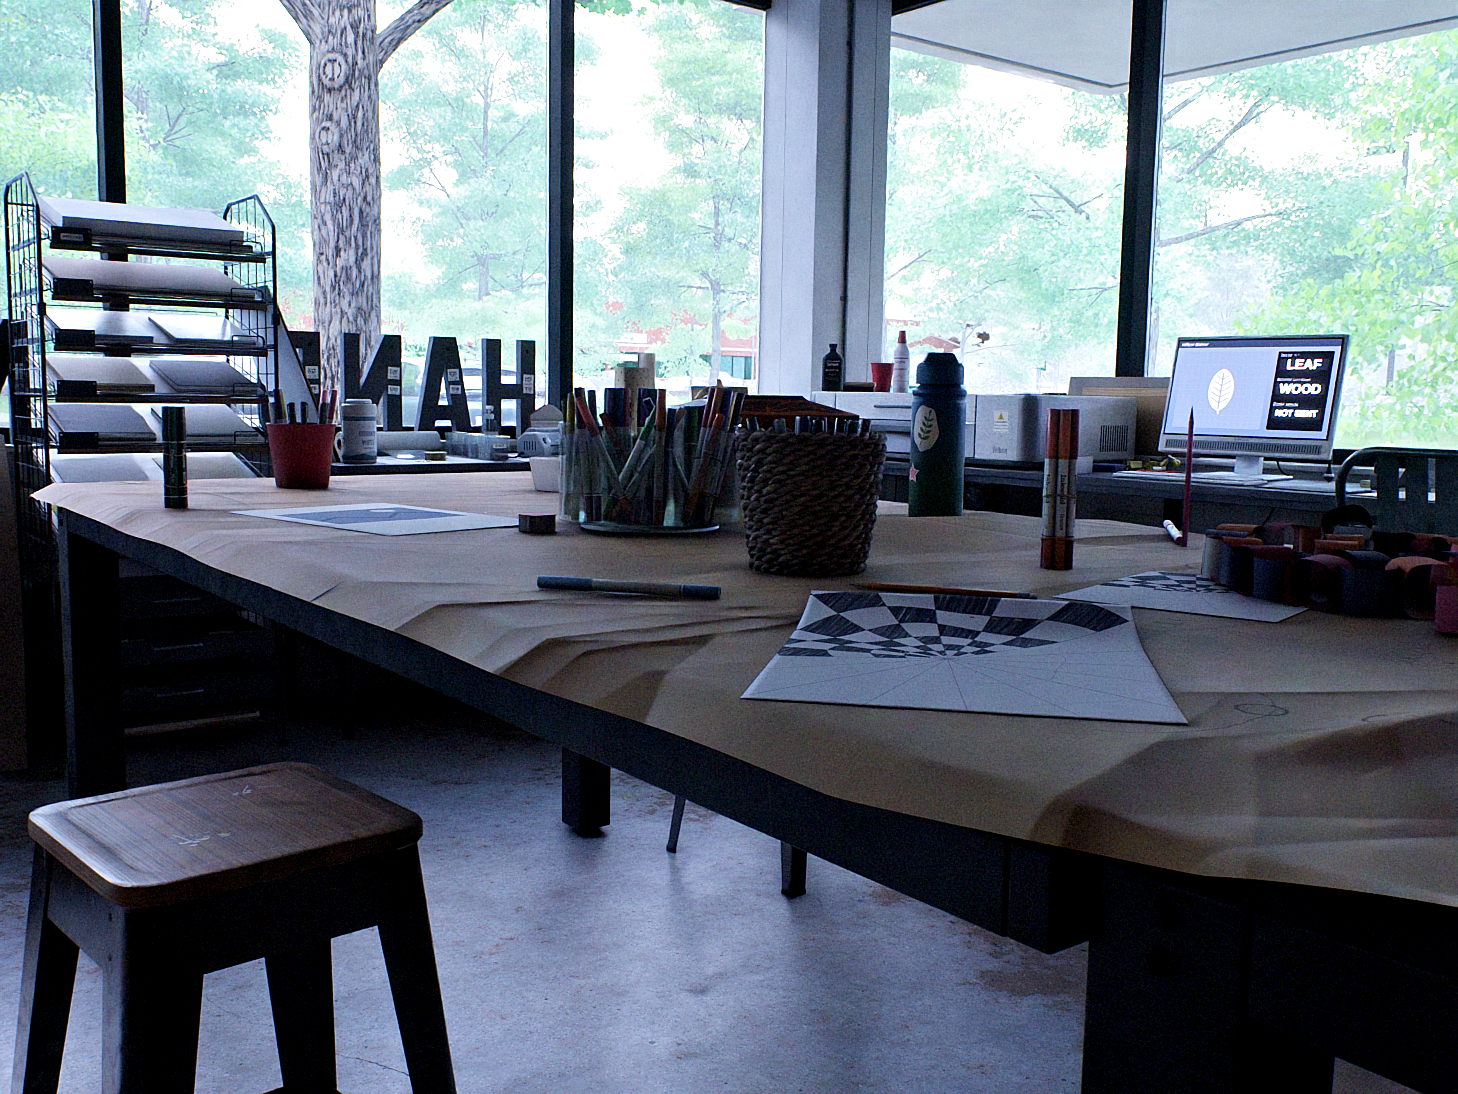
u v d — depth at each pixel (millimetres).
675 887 2984
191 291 3803
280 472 2548
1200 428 4289
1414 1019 553
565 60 5103
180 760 3913
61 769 3716
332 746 4095
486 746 4128
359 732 4266
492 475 3037
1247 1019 618
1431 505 3335
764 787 861
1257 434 4151
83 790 2594
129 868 1247
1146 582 1447
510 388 5076
